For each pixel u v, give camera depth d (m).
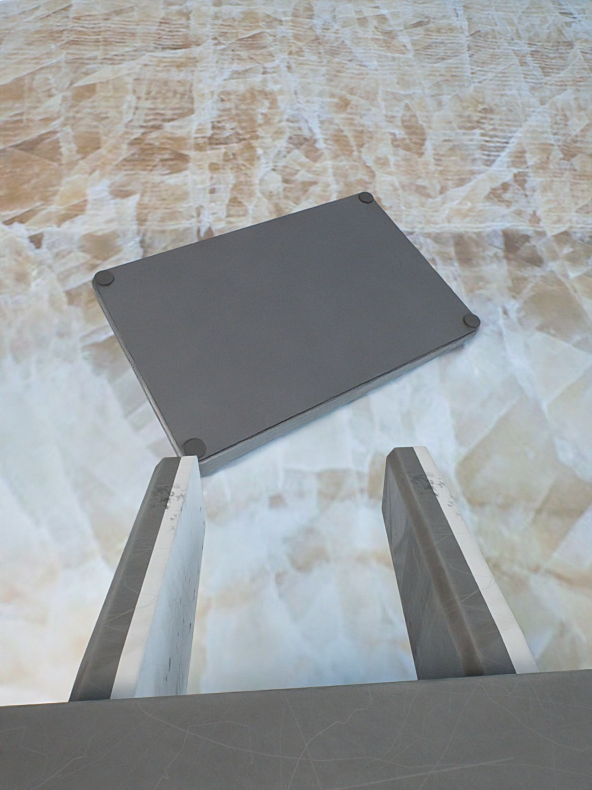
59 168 0.229
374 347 0.188
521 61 0.310
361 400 0.189
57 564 0.153
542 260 0.233
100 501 0.163
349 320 0.193
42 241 0.209
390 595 0.158
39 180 0.224
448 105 0.281
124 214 0.220
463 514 0.173
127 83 0.262
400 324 0.196
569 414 0.196
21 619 0.145
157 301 0.184
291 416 0.169
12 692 0.137
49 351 0.186
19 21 0.277
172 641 0.084
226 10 0.303
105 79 0.261
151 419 0.177
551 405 0.197
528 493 0.179
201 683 0.142
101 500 0.163
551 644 0.156
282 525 0.165
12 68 0.258
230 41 0.288
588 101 0.297
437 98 0.283
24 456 0.167
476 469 0.181
